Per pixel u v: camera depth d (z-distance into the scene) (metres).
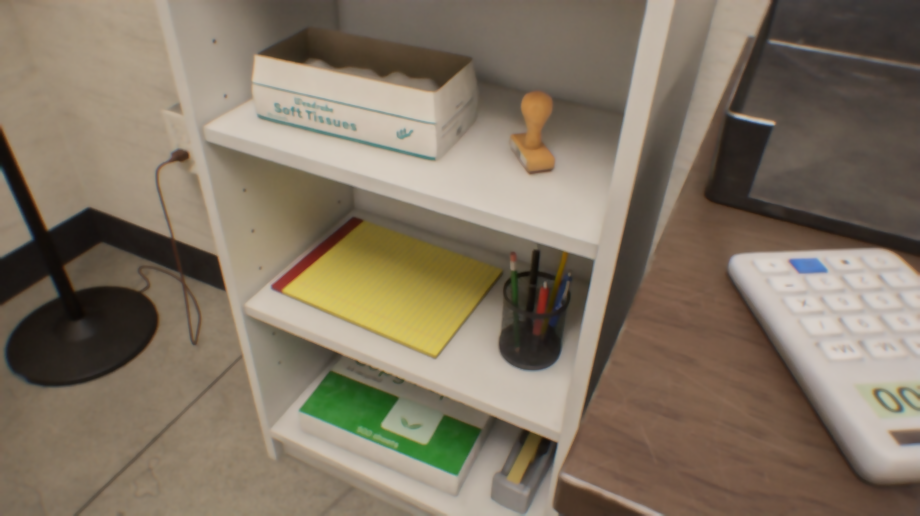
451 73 0.752
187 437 1.157
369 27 0.895
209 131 0.737
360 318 0.880
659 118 0.557
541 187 0.659
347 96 0.689
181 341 1.339
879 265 0.366
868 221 0.422
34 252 1.437
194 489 1.078
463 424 1.027
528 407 0.781
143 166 1.345
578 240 0.593
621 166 0.527
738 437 0.290
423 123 0.668
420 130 0.674
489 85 0.851
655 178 0.677
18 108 1.315
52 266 1.219
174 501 1.061
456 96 0.696
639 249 0.754
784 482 0.273
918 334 0.322
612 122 0.778
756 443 0.288
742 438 0.290
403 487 0.995
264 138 0.721
